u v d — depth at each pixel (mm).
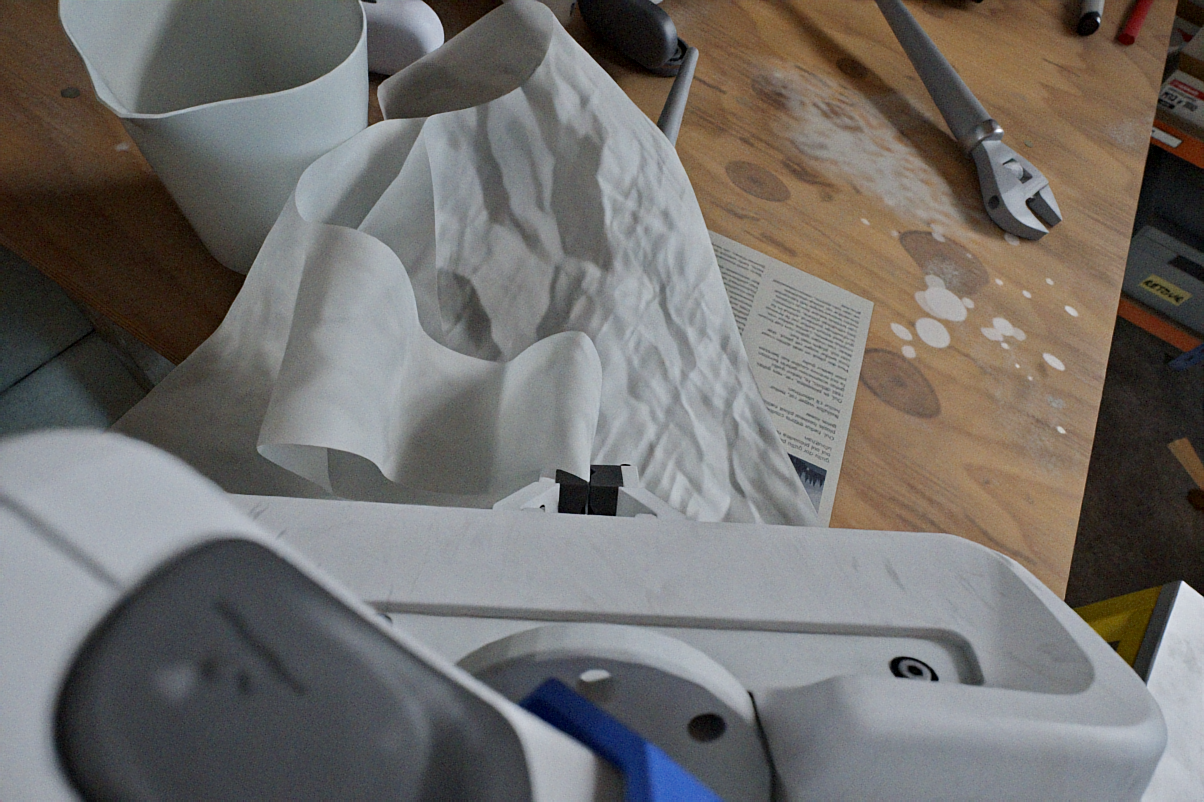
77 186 300
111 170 308
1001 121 482
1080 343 379
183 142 217
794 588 137
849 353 339
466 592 128
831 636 128
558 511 196
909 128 455
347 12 255
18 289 460
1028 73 526
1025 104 501
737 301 342
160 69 264
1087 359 374
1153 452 1536
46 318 490
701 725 106
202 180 237
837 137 431
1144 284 1602
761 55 464
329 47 276
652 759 52
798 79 458
